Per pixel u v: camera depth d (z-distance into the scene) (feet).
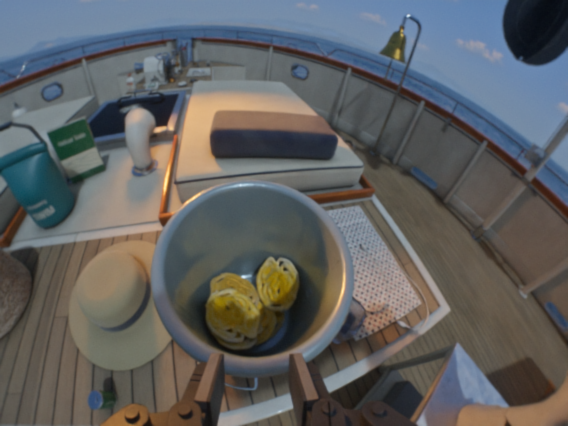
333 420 0.167
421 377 2.688
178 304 0.761
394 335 1.472
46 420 0.571
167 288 0.707
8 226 1.329
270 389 1.130
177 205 2.091
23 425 0.490
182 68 8.859
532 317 3.485
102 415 0.743
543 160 3.139
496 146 4.530
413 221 5.578
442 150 6.195
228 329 1.079
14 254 1.176
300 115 2.434
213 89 3.790
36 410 0.576
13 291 0.854
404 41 4.662
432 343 3.136
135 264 1.277
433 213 6.056
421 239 5.107
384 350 1.395
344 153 2.622
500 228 5.056
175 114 3.248
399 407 1.817
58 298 1.123
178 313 0.676
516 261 4.616
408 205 6.083
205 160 2.057
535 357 2.665
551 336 3.007
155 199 2.094
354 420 0.176
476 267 4.652
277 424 2.155
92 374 0.886
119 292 1.074
